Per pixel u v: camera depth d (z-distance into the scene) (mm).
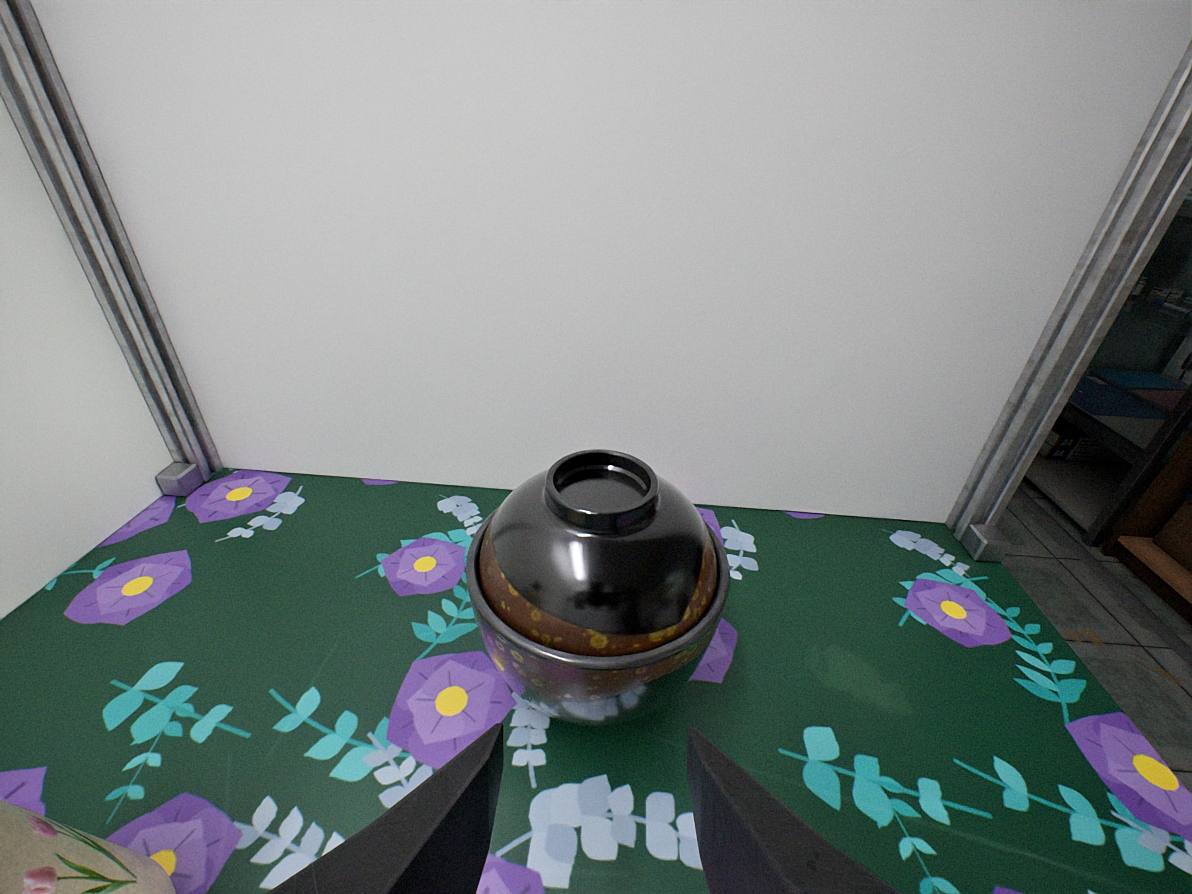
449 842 79
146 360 350
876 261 296
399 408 376
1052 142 260
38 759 229
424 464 400
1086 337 292
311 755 234
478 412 372
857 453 363
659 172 282
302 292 336
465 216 303
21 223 286
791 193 282
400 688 263
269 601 307
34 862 137
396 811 79
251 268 330
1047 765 240
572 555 190
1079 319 284
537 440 380
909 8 239
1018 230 282
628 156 280
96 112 291
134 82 281
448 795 83
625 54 257
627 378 348
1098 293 277
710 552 214
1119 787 233
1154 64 241
